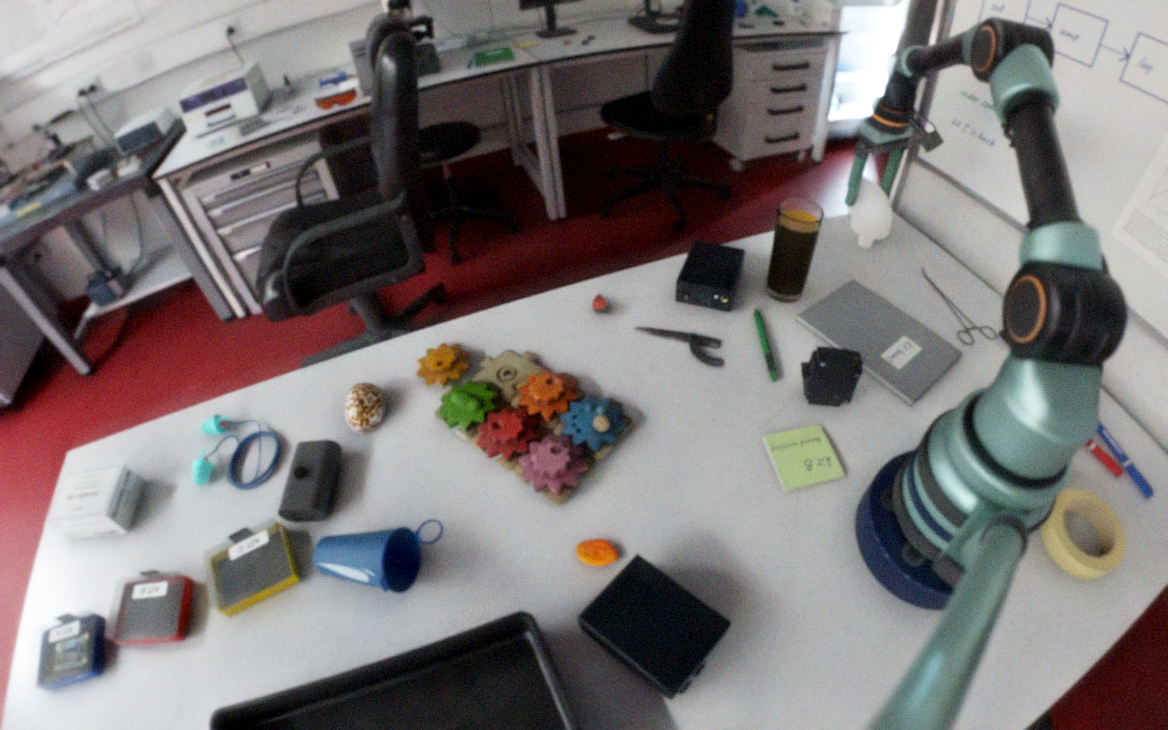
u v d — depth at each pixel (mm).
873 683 414
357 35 2068
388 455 643
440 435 660
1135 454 526
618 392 686
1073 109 531
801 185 2474
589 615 452
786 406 648
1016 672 391
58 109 1627
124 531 568
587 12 2353
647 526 556
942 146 781
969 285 782
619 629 441
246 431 685
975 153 722
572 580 520
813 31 2015
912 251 853
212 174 1682
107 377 1926
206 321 2118
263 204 1822
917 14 2861
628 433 641
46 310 1691
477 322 800
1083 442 297
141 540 565
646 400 674
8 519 1415
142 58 1678
